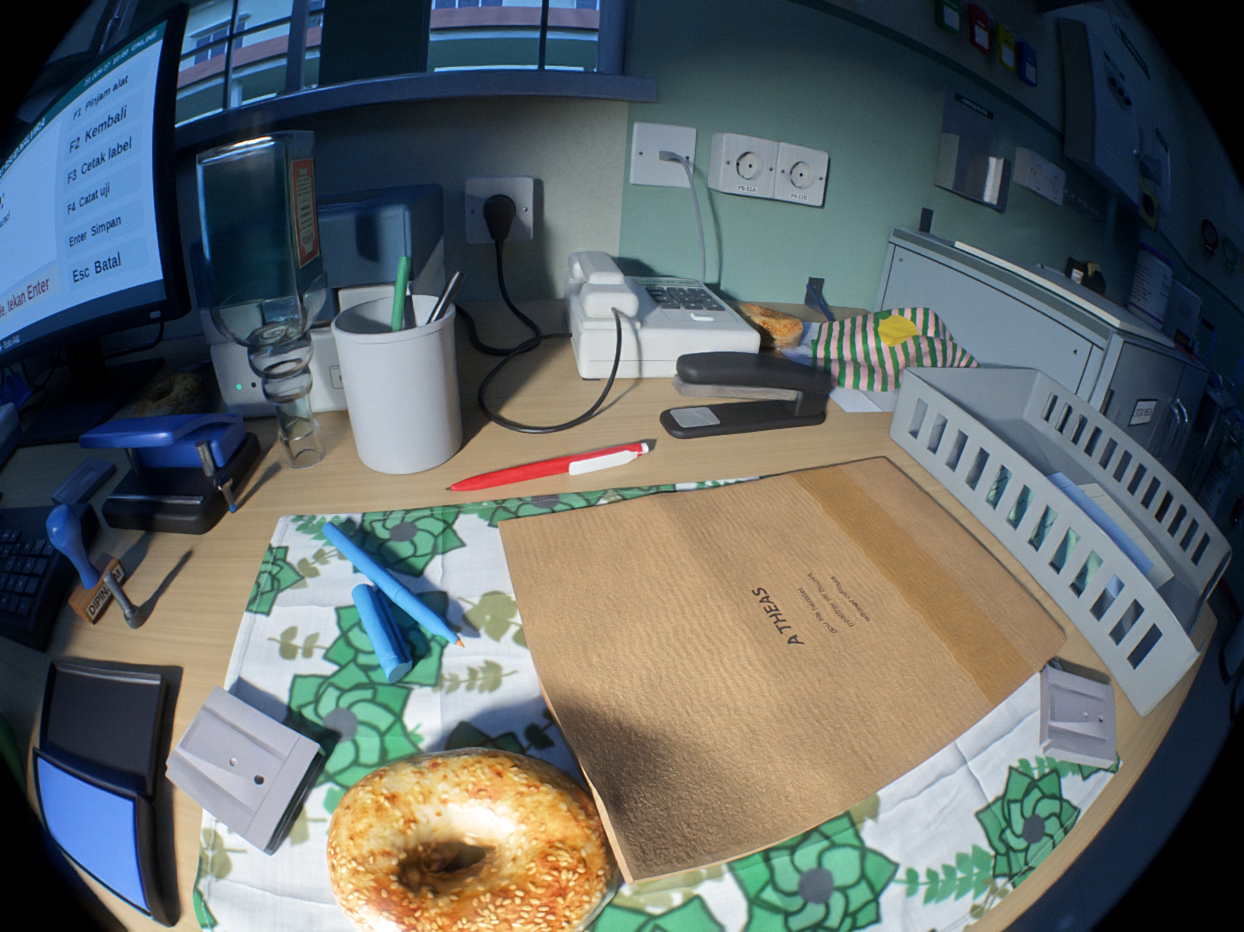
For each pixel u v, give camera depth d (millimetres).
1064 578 235
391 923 90
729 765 170
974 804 144
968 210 726
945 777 160
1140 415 440
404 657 207
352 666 203
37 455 290
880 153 648
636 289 555
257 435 357
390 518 291
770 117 598
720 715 192
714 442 388
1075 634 218
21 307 246
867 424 431
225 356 337
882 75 574
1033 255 807
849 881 128
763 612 242
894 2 498
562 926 104
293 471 322
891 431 407
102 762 109
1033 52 506
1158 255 596
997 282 524
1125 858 295
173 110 242
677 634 229
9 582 139
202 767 132
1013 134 647
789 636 229
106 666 158
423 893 103
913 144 645
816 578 264
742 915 122
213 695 163
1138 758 123
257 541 261
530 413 409
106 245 268
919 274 670
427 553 270
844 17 516
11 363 268
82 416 338
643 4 485
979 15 472
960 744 173
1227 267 682
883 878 126
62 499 241
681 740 180
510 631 232
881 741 178
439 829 127
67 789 73
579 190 613
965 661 208
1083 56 459
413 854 116
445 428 333
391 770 138
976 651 213
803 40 536
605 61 556
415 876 109
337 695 187
